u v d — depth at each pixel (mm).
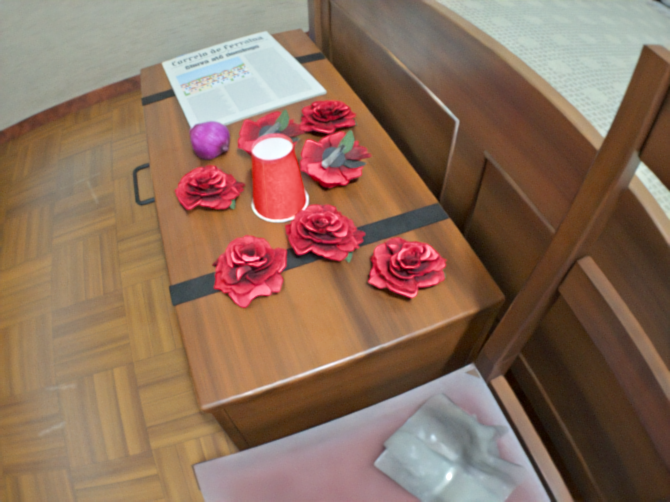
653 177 673
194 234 713
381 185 774
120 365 1082
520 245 632
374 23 839
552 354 621
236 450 960
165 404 1023
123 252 1310
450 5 1068
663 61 261
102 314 1175
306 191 768
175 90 971
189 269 671
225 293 645
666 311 391
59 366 1069
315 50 1072
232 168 807
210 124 792
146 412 1007
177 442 965
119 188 1484
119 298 1209
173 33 1772
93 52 1665
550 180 528
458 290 644
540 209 565
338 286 651
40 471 873
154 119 912
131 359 1094
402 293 613
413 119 827
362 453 512
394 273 614
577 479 606
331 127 838
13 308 1176
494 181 647
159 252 1309
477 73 597
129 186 1488
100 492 866
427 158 825
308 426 726
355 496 478
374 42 869
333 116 831
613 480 512
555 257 433
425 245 640
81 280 1246
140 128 1694
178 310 628
